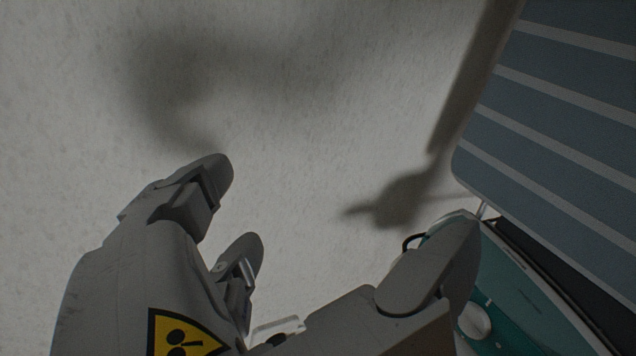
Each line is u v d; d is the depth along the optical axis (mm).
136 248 96
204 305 85
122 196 301
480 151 386
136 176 296
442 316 84
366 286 105
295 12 280
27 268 298
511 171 357
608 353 297
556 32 309
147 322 74
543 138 326
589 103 292
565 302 328
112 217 308
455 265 102
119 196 300
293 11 279
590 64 289
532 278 340
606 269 292
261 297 486
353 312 92
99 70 239
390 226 541
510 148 355
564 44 304
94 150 268
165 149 295
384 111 392
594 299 315
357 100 364
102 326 74
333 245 497
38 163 255
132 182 298
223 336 81
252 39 277
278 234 427
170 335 72
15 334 330
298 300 538
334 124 368
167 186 149
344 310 94
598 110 287
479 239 122
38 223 280
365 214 490
